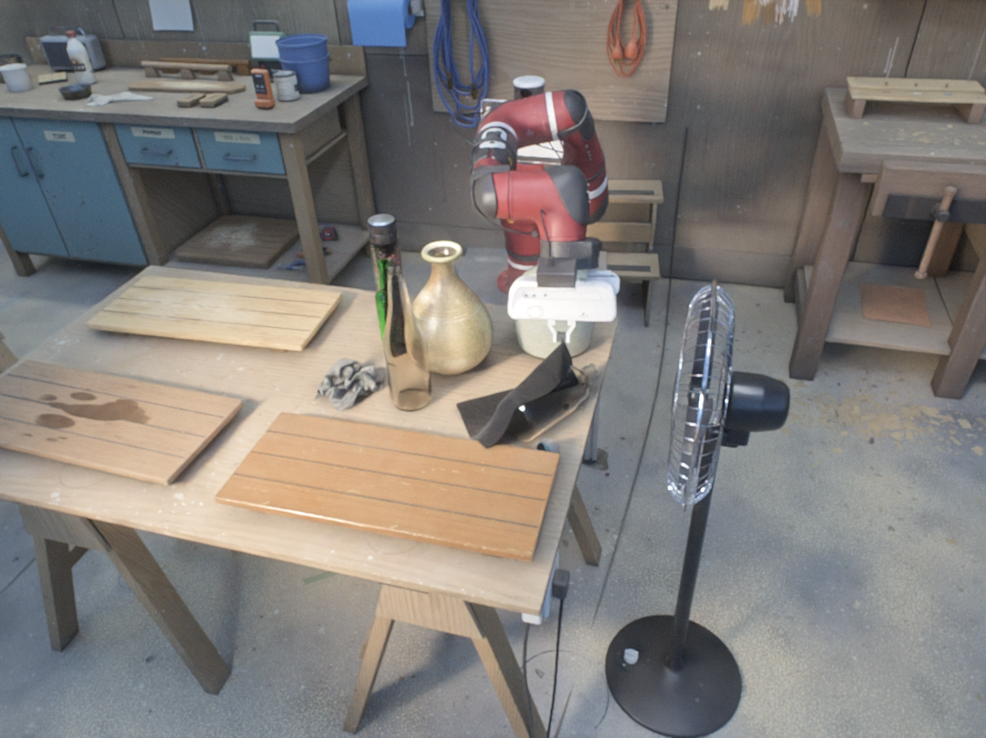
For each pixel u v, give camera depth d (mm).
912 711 1682
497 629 1409
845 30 2600
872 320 2670
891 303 2752
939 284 2859
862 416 2525
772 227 3086
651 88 2876
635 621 1887
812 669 1776
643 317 3101
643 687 1724
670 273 3315
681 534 2133
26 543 2203
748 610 1916
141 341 1724
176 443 1361
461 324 1455
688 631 1848
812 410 2562
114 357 1673
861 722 1666
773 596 1949
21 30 3545
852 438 2439
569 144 1630
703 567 2035
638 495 2266
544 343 1556
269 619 1951
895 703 1699
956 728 1647
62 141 3049
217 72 3326
